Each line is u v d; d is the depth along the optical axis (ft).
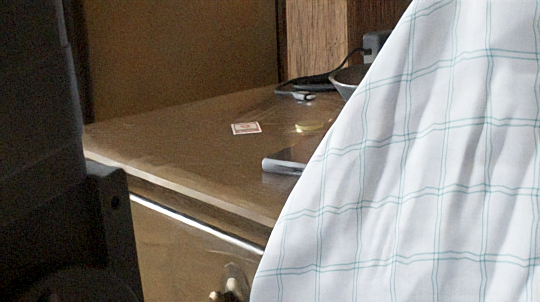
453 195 1.405
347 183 1.556
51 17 0.566
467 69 1.426
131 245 0.637
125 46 6.643
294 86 3.142
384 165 1.515
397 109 1.511
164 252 2.474
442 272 1.399
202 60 7.126
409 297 1.436
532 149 1.323
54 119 0.571
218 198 1.969
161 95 6.906
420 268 1.425
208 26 7.126
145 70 6.783
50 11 0.564
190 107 2.940
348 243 1.544
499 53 1.375
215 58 7.209
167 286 2.489
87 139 2.589
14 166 0.545
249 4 7.376
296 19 4.895
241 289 2.157
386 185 1.508
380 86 1.532
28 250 0.573
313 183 1.607
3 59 0.535
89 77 5.799
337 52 4.647
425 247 1.422
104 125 2.749
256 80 7.519
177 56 6.963
